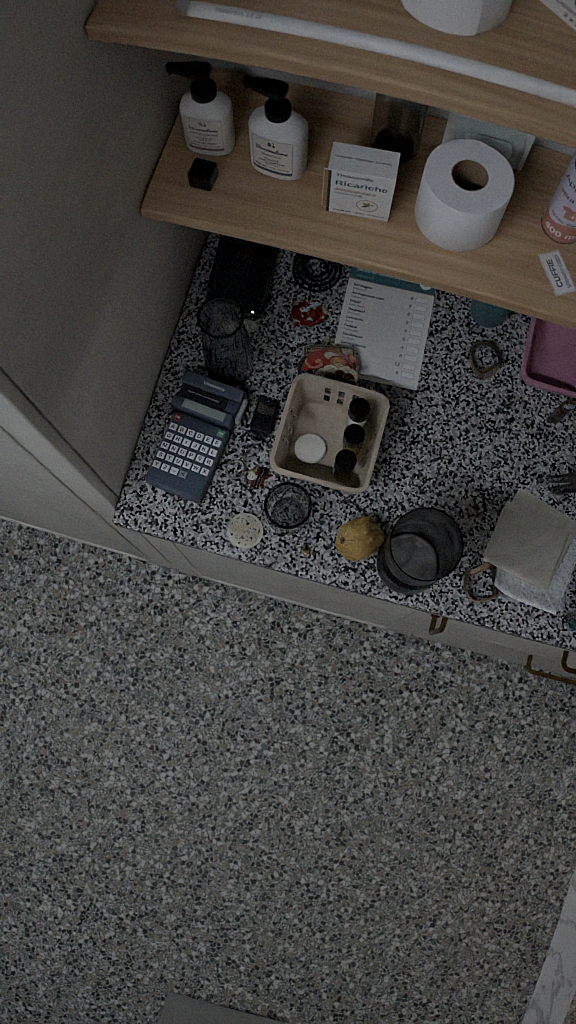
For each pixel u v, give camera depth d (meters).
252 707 2.235
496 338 1.475
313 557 1.403
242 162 1.100
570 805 2.178
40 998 2.076
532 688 2.240
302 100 1.120
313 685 2.246
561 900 2.127
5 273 0.770
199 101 0.994
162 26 0.733
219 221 1.083
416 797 2.188
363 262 1.074
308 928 2.121
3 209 0.723
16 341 0.843
